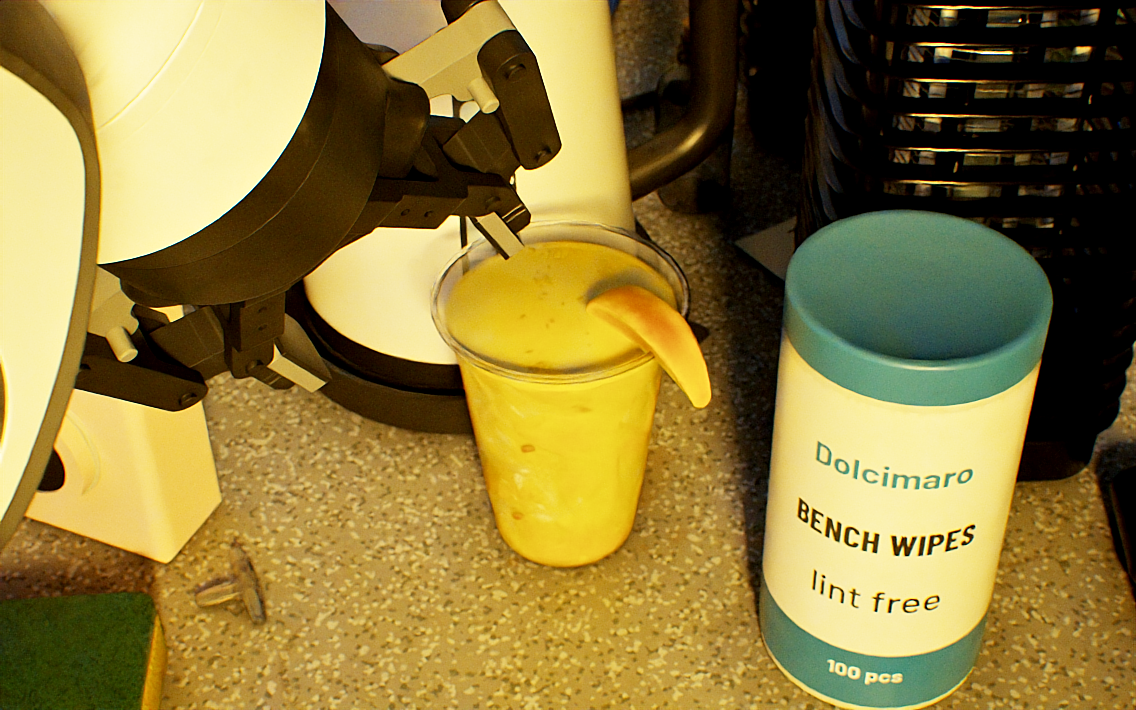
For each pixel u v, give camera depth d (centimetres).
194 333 45.4
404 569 70.2
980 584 61.3
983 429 55.4
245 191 31.7
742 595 68.8
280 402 78.1
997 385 54.3
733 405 77.4
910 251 57.8
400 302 73.5
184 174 30.0
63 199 22.9
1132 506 68.8
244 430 76.7
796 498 59.7
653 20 104.0
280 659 66.7
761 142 93.7
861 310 55.5
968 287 56.3
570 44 68.8
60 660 62.8
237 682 65.9
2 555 71.2
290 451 75.6
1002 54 65.7
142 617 64.3
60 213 22.8
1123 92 69.2
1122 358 69.8
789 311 56.2
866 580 59.7
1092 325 67.0
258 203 33.6
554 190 71.5
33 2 23.1
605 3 71.1
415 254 71.9
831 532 59.1
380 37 66.8
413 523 72.1
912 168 63.0
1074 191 76.2
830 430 56.4
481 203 45.0
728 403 77.6
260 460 75.2
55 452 67.0
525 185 70.6
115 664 62.6
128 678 62.1
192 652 67.1
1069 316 67.4
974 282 56.5
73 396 65.8
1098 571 69.6
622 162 75.6
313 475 74.4
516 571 70.0
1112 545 70.6
